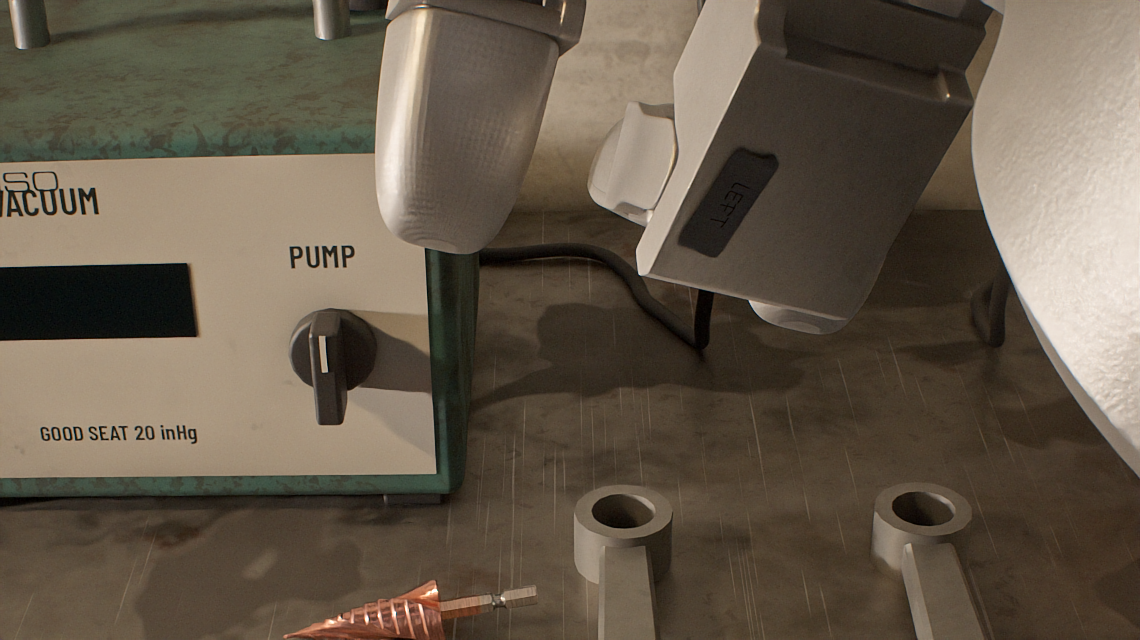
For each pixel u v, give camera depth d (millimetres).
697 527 686
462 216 253
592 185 248
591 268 877
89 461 683
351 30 696
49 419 673
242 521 695
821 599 646
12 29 711
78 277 640
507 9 250
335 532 688
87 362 659
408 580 660
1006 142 95
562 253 883
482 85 248
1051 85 91
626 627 605
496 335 820
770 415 756
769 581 656
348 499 707
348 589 656
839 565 664
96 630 637
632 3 887
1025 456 725
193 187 621
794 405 763
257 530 690
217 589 657
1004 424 747
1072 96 89
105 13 724
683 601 647
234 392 666
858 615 638
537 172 937
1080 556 665
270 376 662
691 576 660
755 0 189
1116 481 708
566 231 914
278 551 678
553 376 787
